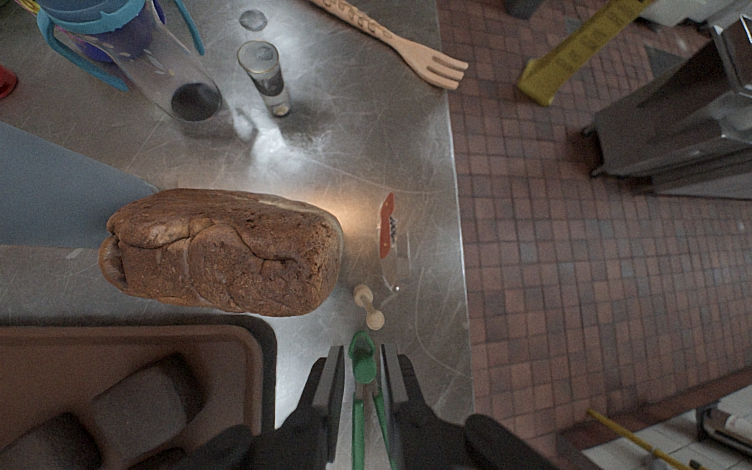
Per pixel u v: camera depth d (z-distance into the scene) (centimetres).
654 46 188.0
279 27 25.5
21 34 20.3
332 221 16.4
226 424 18.9
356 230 23.7
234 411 19.1
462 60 142.5
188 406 17.0
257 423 17.8
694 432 106.4
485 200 130.4
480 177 132.0
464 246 123.8
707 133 90.7
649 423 116.6
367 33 27.5
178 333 17.8
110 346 18.1
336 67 26.0
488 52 147.6
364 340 22.3
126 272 12.1
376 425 21.4
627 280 141.7
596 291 135.8
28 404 16.4
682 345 143.7
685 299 149.8
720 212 171.9
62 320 18.0
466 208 127.4
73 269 18.7
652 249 149.9
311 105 24.8
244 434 5.1
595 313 133.4
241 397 19.4
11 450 13.6
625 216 149.2
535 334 124.1
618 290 139.2
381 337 22.6
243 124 23.2
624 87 169.6
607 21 101.2
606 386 127.9
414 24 29.0
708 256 161.1
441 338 23.7
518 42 154.4
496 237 128.2
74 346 17.6
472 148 133.9
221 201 15.8
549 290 129.6
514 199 134.1
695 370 143.1
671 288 148.6
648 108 111.5
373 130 25.7
